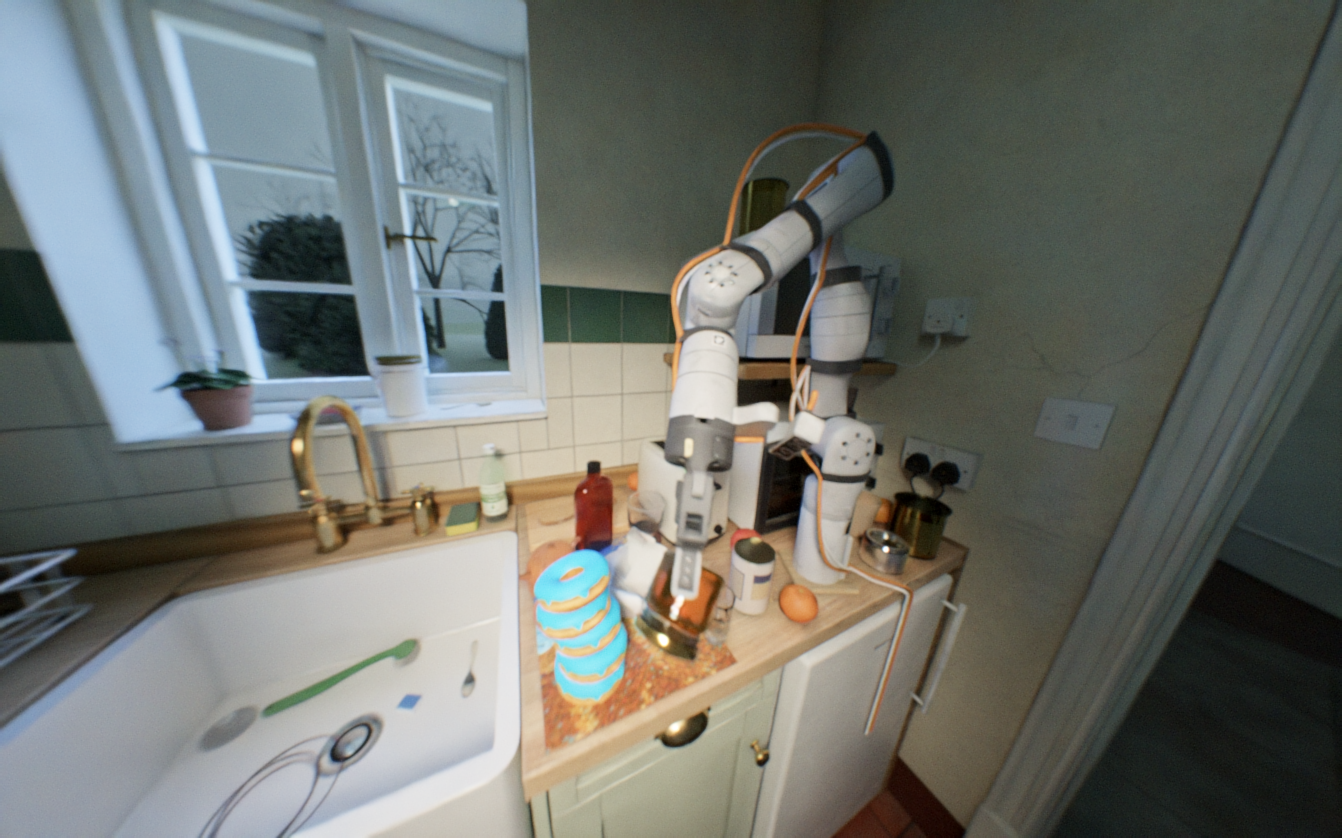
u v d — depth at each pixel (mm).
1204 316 442
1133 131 482
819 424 295
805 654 528
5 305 472
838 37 904
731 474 779
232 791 456
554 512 773
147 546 584
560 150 741
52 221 488
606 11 709
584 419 926
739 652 471
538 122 709
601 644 382
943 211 720
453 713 573
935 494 782
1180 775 963
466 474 827
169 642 499
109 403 546
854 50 866
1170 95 450
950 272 718
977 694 723
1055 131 555
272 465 658
